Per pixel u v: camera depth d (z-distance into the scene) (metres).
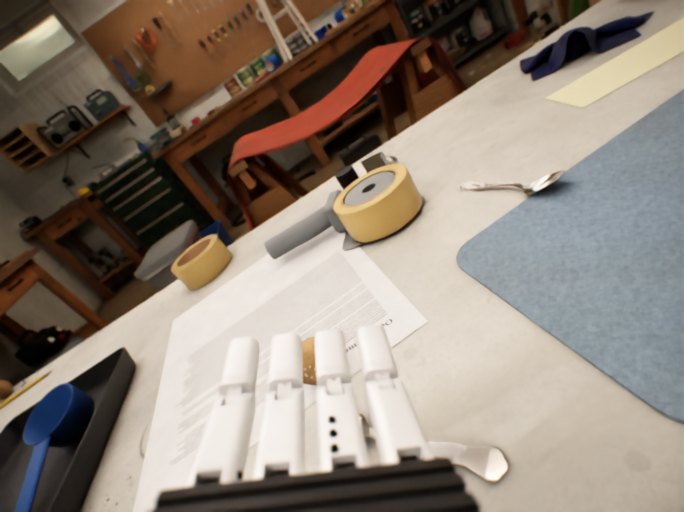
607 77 0.503
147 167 3.492
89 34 3.405
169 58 3.586
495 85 0.700
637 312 0.245
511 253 0.345
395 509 0.081
